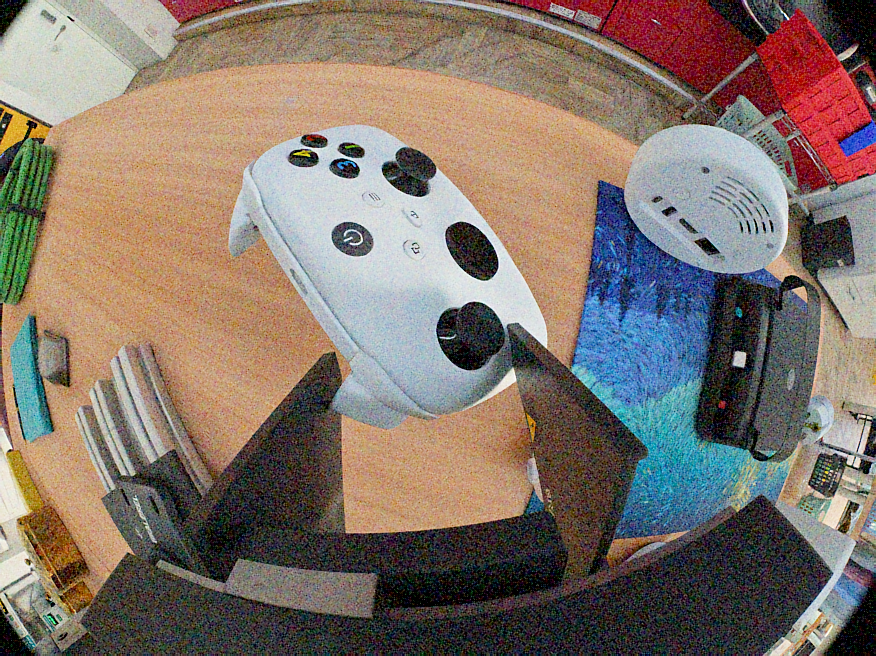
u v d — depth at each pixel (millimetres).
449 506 171
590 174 167
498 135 169
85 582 202
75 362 185
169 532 131
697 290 161
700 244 131
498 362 92
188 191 177
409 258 86
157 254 178
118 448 150
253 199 75
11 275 151
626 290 163
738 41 378
